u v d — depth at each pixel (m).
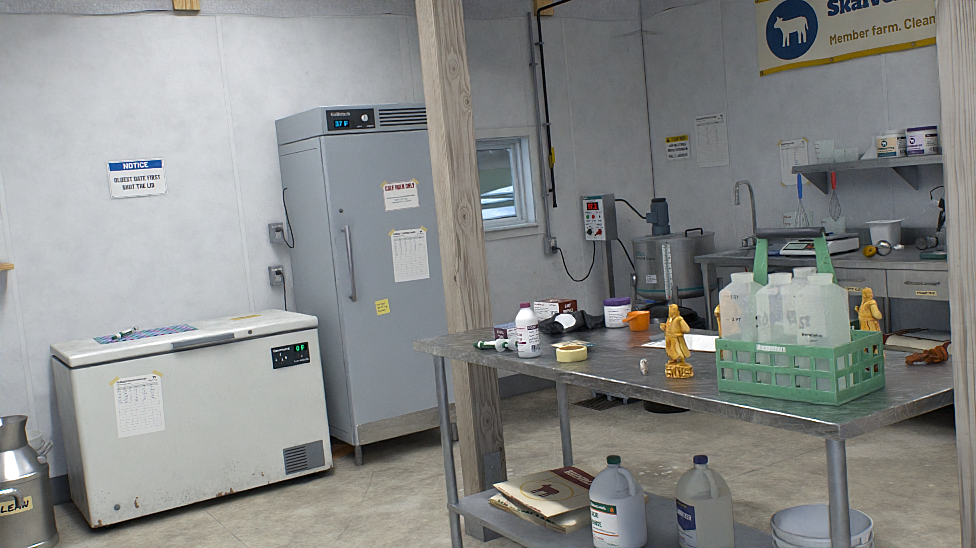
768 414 2.172
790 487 4.258
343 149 5.035
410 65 6.074
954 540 3.531
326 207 5.058
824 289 2.246
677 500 3.027
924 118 5.260
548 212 6.637
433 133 3.880
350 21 5.848
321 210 5.121
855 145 5.653
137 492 4.558
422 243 5.300
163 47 5.267
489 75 6.386
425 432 5.824
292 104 5.668
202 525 4.497
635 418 5.686
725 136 6.502
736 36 6.315
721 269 6.703
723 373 2.593
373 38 5.932
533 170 6.583
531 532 3.303
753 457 4.734
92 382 4.436
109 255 5.150
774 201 6.224
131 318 5.220
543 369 2.923
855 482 4.243
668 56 6.873
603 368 2.809
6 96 4.865
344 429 5.249
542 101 6.620
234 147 5.490
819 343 2.280
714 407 2.316
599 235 6.625
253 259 5.571
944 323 5.318
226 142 5.467
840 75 5.678
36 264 4.962
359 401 5.127
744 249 6.012
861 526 2.529
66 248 5.036
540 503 3.367
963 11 1.954
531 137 6.566
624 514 3.026
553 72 6.662
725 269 6.670
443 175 3.856
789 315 2.329
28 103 4.920
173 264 5.330
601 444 5.210
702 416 5.588
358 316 5.109
